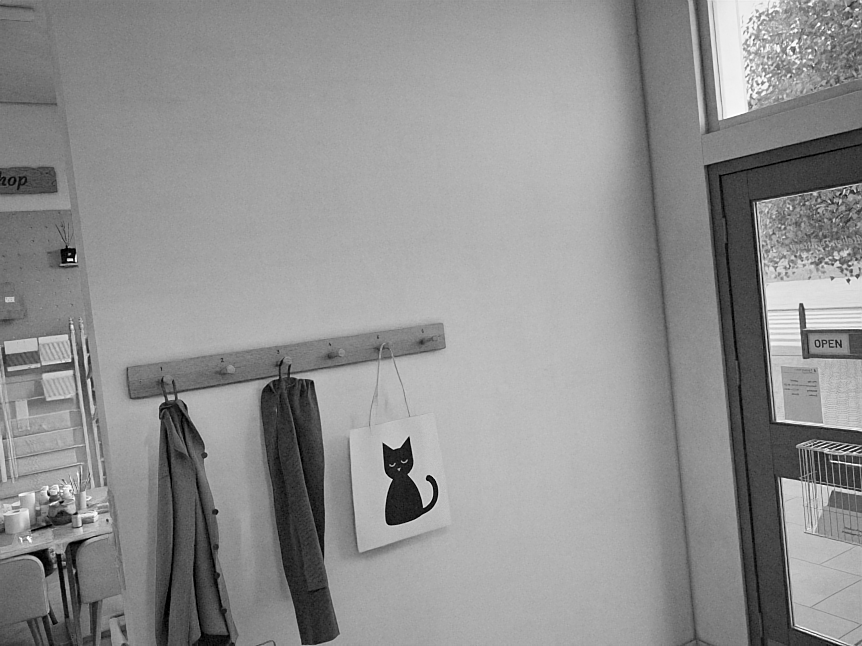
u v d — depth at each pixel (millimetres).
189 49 2167
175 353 2130
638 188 3128
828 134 2499
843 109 2447
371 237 2466
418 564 2537
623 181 3082
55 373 5568
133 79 2084
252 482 2241
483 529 2681
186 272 2151
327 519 2365
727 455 3006
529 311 2810
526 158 2816
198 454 2053
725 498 3039
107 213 2043
